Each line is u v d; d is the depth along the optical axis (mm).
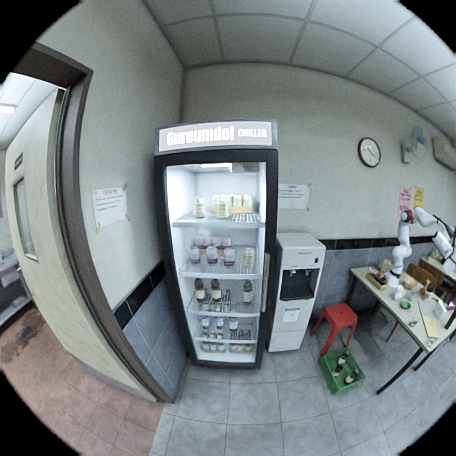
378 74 722
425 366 528
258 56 926
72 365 710
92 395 537
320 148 1226
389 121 1068
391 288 1041
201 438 495
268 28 575
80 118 305
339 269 1505
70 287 411
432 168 1126
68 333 544
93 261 458
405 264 1482
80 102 276
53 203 348
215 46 786
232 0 321
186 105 1161
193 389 932
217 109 1171
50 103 220
